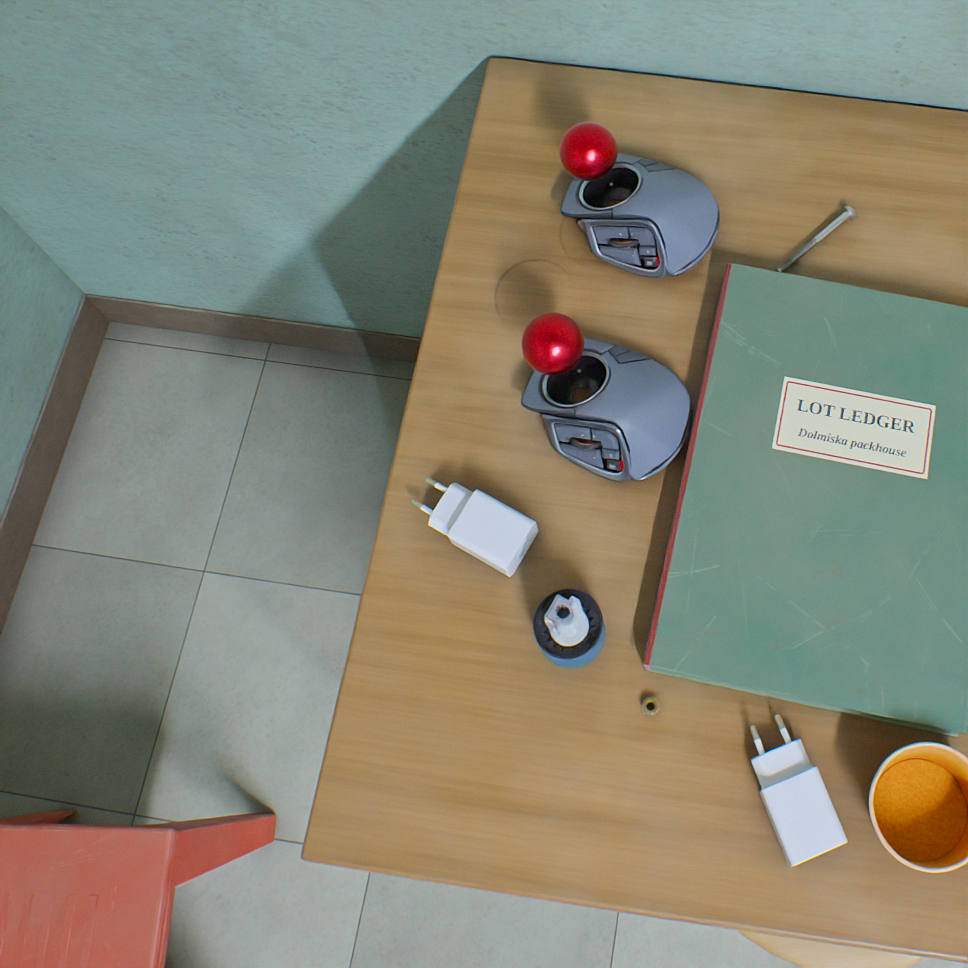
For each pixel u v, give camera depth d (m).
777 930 0.756
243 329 1.705
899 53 0.970
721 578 0.827
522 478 0.882
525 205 0.978
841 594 0.822
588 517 0.869
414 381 0.915
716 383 0.887
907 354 0.896
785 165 0.994
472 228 0.970
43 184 1.394
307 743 1.508
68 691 1.534
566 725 0.809
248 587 1.592
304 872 1.445
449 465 0.886
